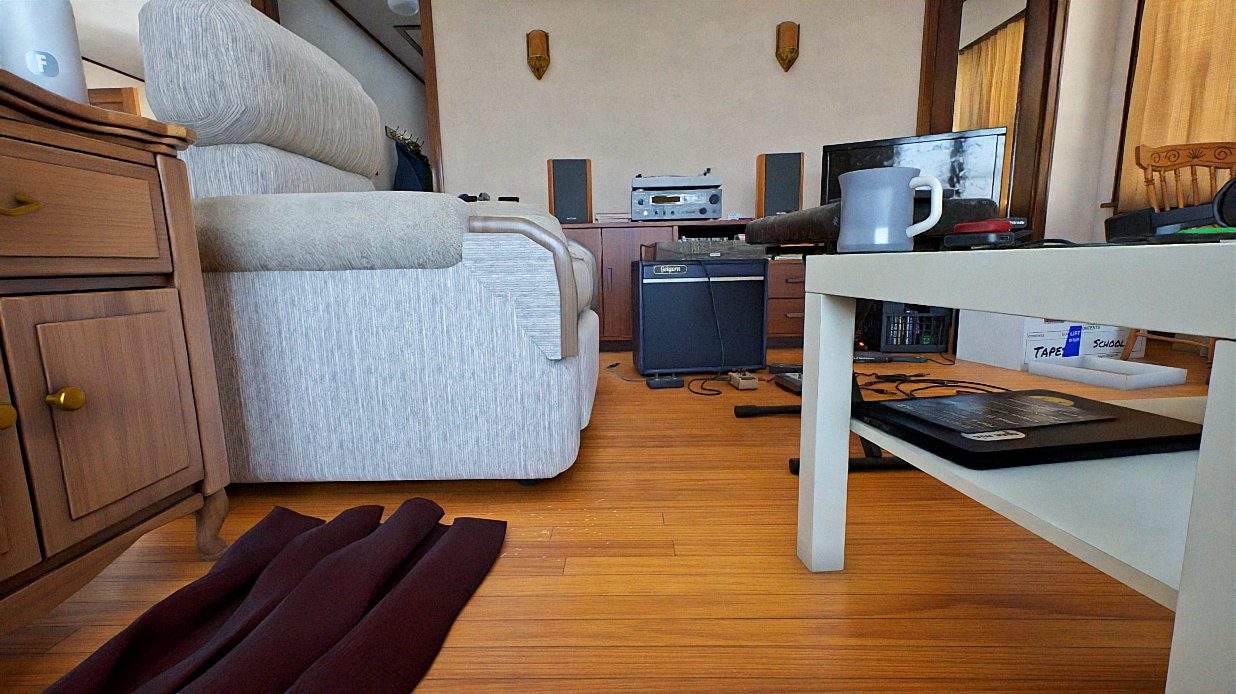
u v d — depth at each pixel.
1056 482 0.560
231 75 1.113
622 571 0.829
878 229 0.685
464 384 1.057
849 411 0.782
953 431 0.660
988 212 1.038
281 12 3.716
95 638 0.711
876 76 3.266
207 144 1.158
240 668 0.546
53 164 0.635
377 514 0.950
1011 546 0.881
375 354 1.050
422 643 0.657
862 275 0.649
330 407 1.069
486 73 3.307
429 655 0.649
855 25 3.225
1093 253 0.373
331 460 1.088
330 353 1.052
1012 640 0.669
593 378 1.412
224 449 0.888
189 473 0.816
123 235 0.716
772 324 2.790
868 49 3.243
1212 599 0.315
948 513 0.995
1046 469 0.593
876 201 0.682
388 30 4.940
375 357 1.051
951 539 0.905
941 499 1.052
